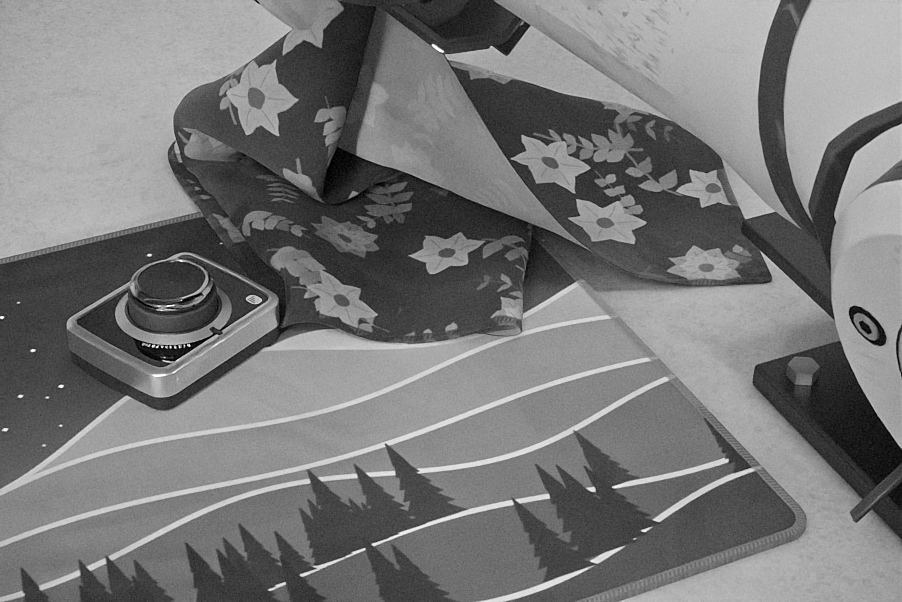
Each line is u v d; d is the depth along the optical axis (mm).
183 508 646
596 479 663
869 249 278
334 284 733
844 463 666
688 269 771
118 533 635
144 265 761
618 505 653
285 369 709
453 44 651
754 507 654
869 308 289
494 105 833
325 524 641
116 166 826
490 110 831
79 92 876
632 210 806
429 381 705
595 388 705
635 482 663
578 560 630
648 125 839
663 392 704
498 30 649
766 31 349
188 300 690
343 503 650
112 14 939
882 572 633
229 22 935
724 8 358
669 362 723
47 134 846
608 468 668
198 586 616
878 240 274
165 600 610
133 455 667
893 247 272
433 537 637
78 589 613
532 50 920
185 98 809
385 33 769
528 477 663
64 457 665
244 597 612
